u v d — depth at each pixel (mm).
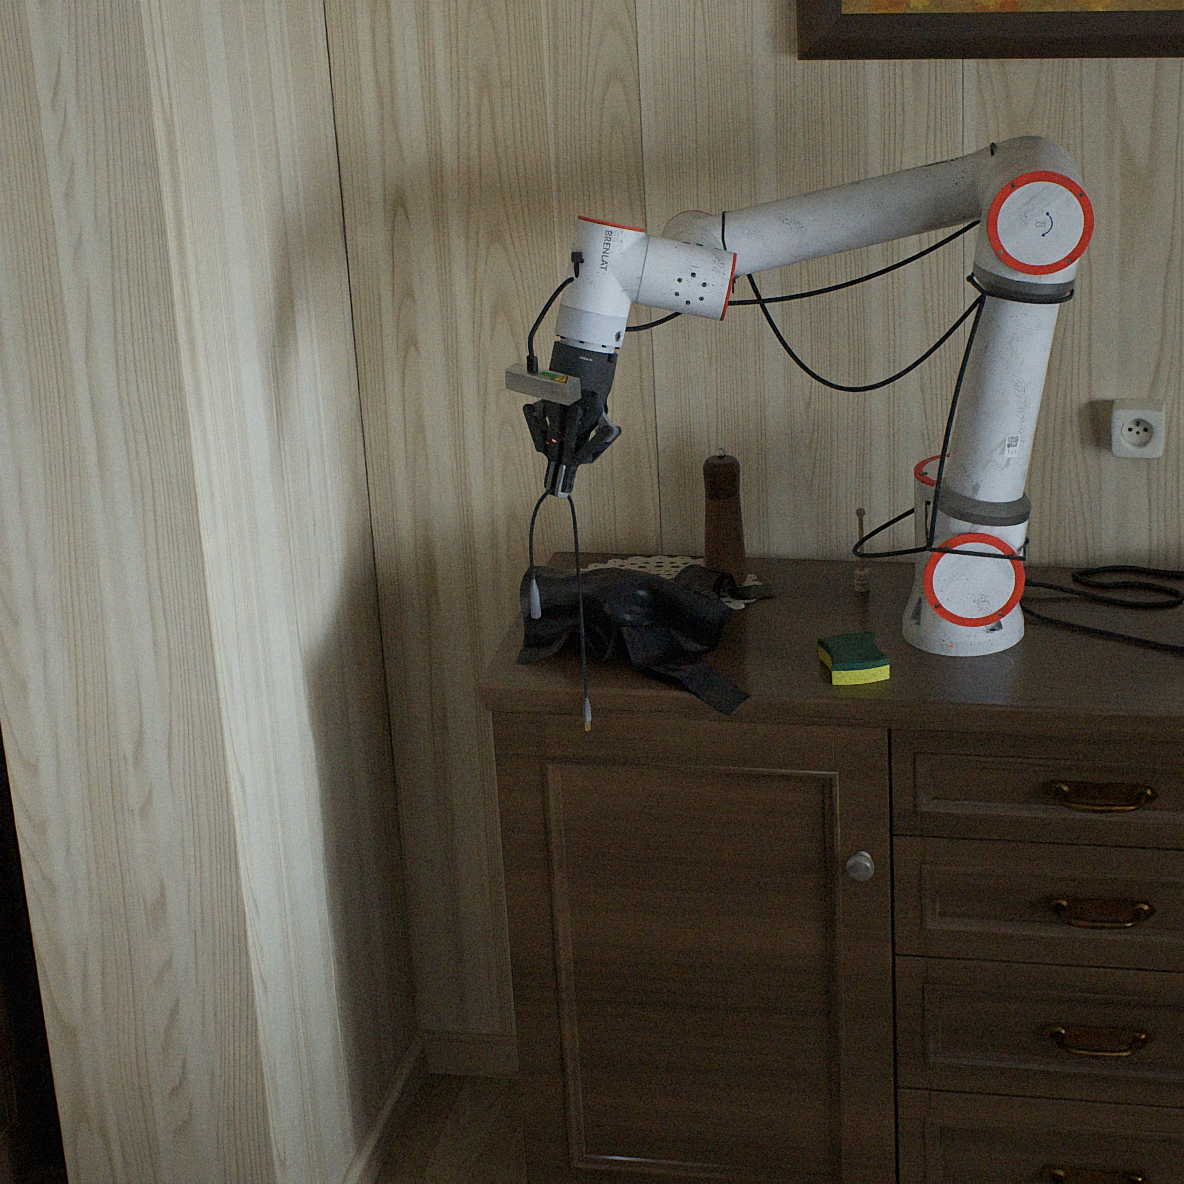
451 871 4146
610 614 3570
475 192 3737
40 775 3486
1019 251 3174
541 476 3874
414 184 3751
